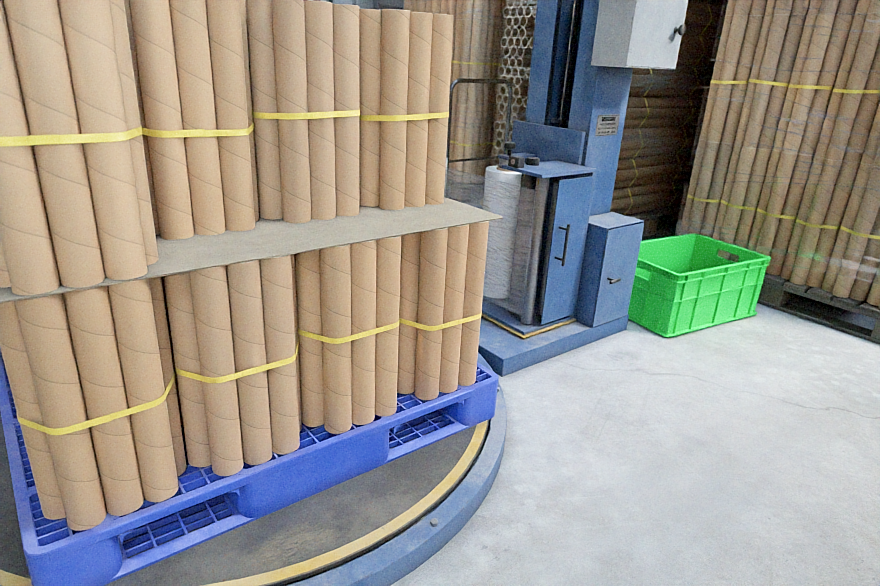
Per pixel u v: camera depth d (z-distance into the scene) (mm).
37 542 1024
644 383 2025
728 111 2765
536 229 2038
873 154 2353
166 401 1125
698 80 3599
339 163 1338
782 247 2696
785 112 2572
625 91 2157
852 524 1439
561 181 1975
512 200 2224
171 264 1033
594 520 1409
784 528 1415
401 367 1494
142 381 1028
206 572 1126
